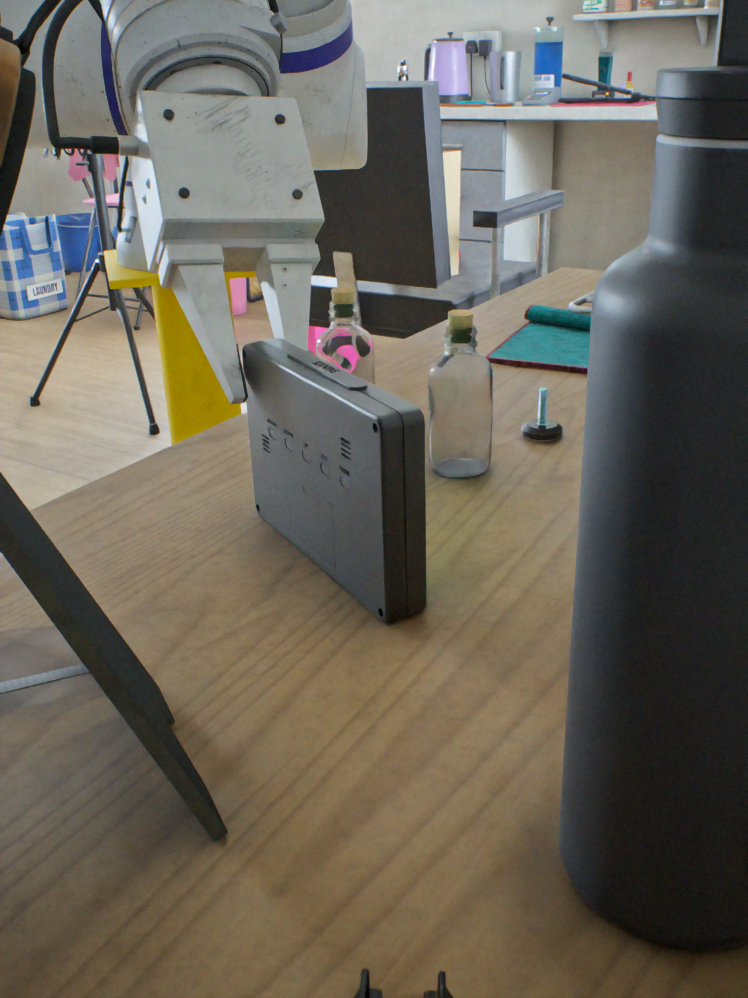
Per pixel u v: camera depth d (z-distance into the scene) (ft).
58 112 2.315
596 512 0.833
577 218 12.454
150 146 1.746
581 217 12.420
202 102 1.811
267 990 0.923
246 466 2.106
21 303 13.522
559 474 2.012
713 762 0.836
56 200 17.642
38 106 2.305
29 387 10.787
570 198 12.410
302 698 1.340
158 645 1.473
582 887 0.981
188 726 1.292
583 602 0.883
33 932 0.994
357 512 1.493
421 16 12.629
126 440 9.183
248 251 1.833
